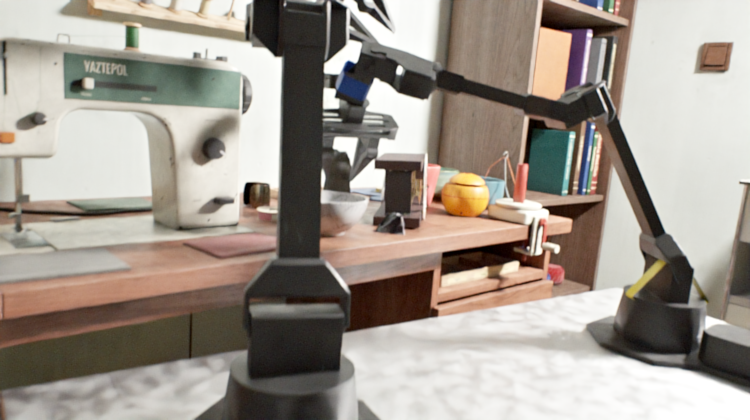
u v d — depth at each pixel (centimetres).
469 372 82.9
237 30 132.6
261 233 100.8
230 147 102.4
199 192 100.1
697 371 89.7
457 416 70.6
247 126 144.0
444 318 103.6
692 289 191.7
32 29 110.5
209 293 85.6
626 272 206.7
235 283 88.1
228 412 59.0
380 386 76.6
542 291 144.3
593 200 203.1
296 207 59.1
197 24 131.3
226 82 99.6
